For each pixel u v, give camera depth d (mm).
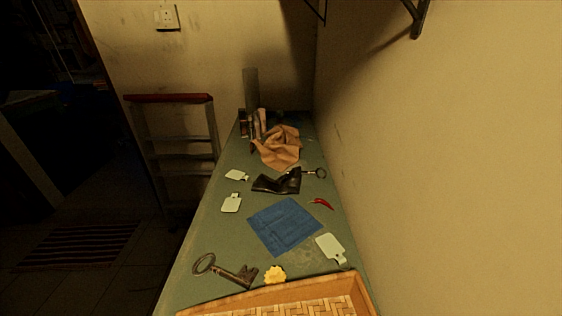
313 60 1106
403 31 327
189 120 1274
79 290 1240
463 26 221
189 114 1254
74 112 2128
